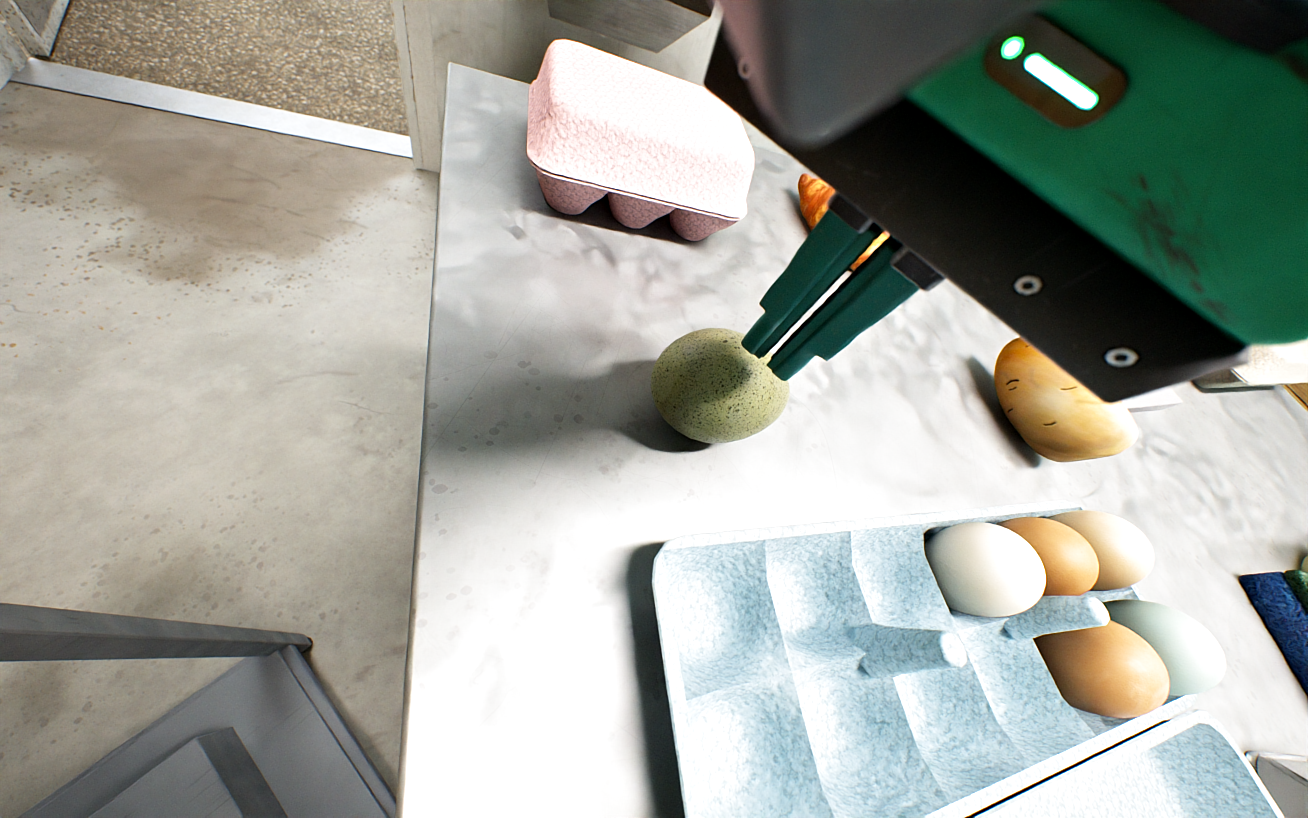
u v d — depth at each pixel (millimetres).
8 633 284
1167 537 339
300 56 1599
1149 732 193
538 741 148
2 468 784
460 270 236
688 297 289
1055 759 170
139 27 1408
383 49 1790
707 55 1376
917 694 197
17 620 294
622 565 187
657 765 155
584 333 244
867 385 307
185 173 1202
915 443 293
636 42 1134
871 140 81
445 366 205
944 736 184
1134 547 216
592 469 204
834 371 302
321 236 1248
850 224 106
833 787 159
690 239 317
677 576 178
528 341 228
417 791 132
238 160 1282
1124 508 339
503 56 1280
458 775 137
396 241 1328
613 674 165
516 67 1311
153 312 998
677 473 219
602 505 197
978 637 213
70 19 1331
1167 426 440
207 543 827
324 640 815
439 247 239
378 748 767
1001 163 71
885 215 88
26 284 940
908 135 77
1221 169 56
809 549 198
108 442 853
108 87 1251
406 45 1207
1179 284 66
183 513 837
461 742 141
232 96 1396
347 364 1089
